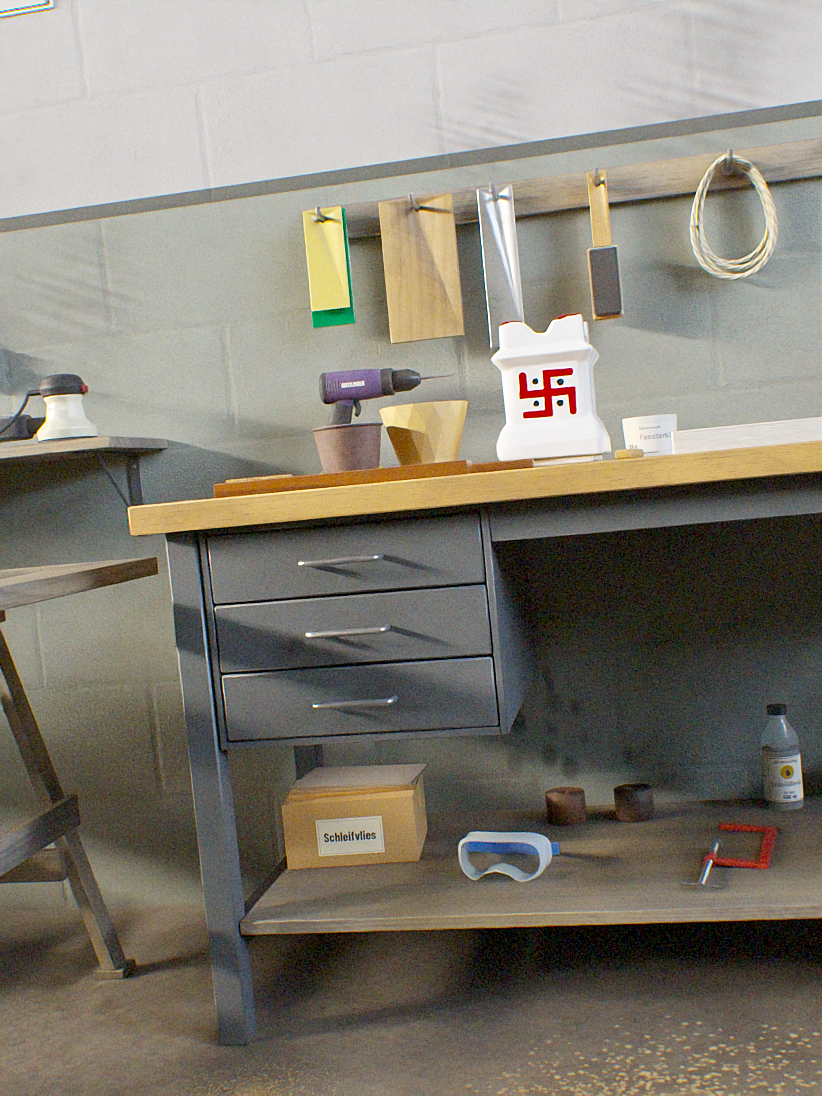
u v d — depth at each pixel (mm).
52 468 2709
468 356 2530
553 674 2546
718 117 2409
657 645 2504
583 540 2515
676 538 2482
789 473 1743
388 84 2518
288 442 2610
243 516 1890
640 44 2425
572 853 2183
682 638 2495
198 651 1961
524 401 2055
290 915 2001
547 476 1803
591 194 2414
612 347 2477
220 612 1952
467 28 2482
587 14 2439
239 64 2570
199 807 1980
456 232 2515
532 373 2049
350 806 2228
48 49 2641
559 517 1850
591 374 2107
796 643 2456
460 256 2518
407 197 2510
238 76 2572
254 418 2619
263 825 2683
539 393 2048
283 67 2554
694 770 2510
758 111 2395
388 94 2520
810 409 2419
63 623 2731
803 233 2397
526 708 2562
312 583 1921
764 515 1797
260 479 2078
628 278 2462
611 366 2480
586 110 2453
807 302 2405
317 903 2047
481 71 2483
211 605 1956
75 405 2501
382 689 1914
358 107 2532
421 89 2507
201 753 1972
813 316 2405
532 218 2486
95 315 2666
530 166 2480
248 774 2680
